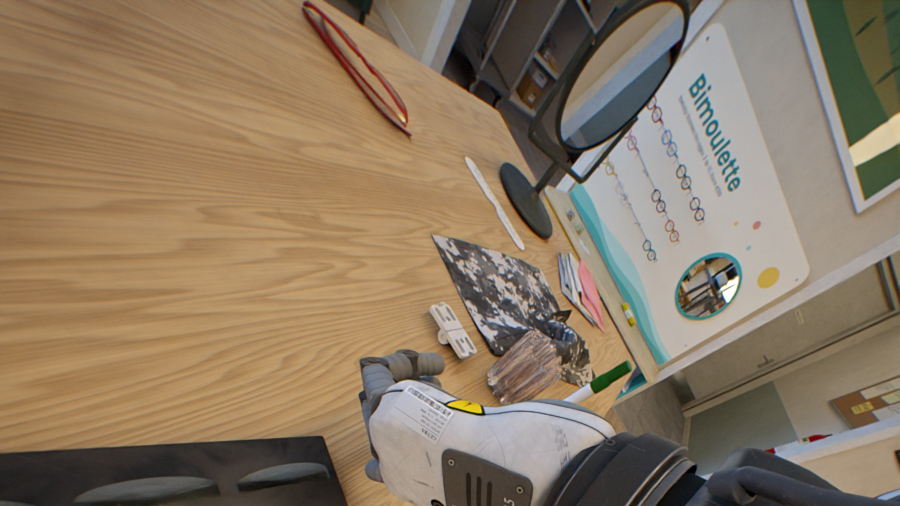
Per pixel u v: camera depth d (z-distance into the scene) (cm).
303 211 27.1
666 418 383.7
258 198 24.7
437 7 183.4
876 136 141.6
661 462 8.9
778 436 288.7
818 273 172.2
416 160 41.3
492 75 263.7
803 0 131.2
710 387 424.6
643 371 203.8
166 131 21.5
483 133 59.2
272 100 28.3
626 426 281.4
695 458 347.9
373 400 13.6
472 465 11.9
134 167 19.7
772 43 140.9
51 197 16.7
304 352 23.6
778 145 155.2
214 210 22.2
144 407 16.8
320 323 25.2
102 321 16.7
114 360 16.5
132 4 22.4
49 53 18.4
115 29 21.2
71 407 15.1
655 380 238.8
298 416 22.0
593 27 288.1
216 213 22.2
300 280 25.1
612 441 10.0
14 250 15.3
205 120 23.6
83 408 15.3
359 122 35.7
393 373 17.2
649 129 169.5
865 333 328.6
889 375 263.2
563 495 9.8
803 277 173.3
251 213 23.9
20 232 15.6
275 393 21.4
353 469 23.5
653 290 207.2
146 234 19.1
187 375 18.4
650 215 188.0
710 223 178.3
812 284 174.7
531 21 261.9
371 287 29.8
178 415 17.6
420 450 12.7
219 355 19.8
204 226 21.4
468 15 251.6
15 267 15.2
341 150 32.4
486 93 285.4
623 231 197.7
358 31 40.8
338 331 26.1
